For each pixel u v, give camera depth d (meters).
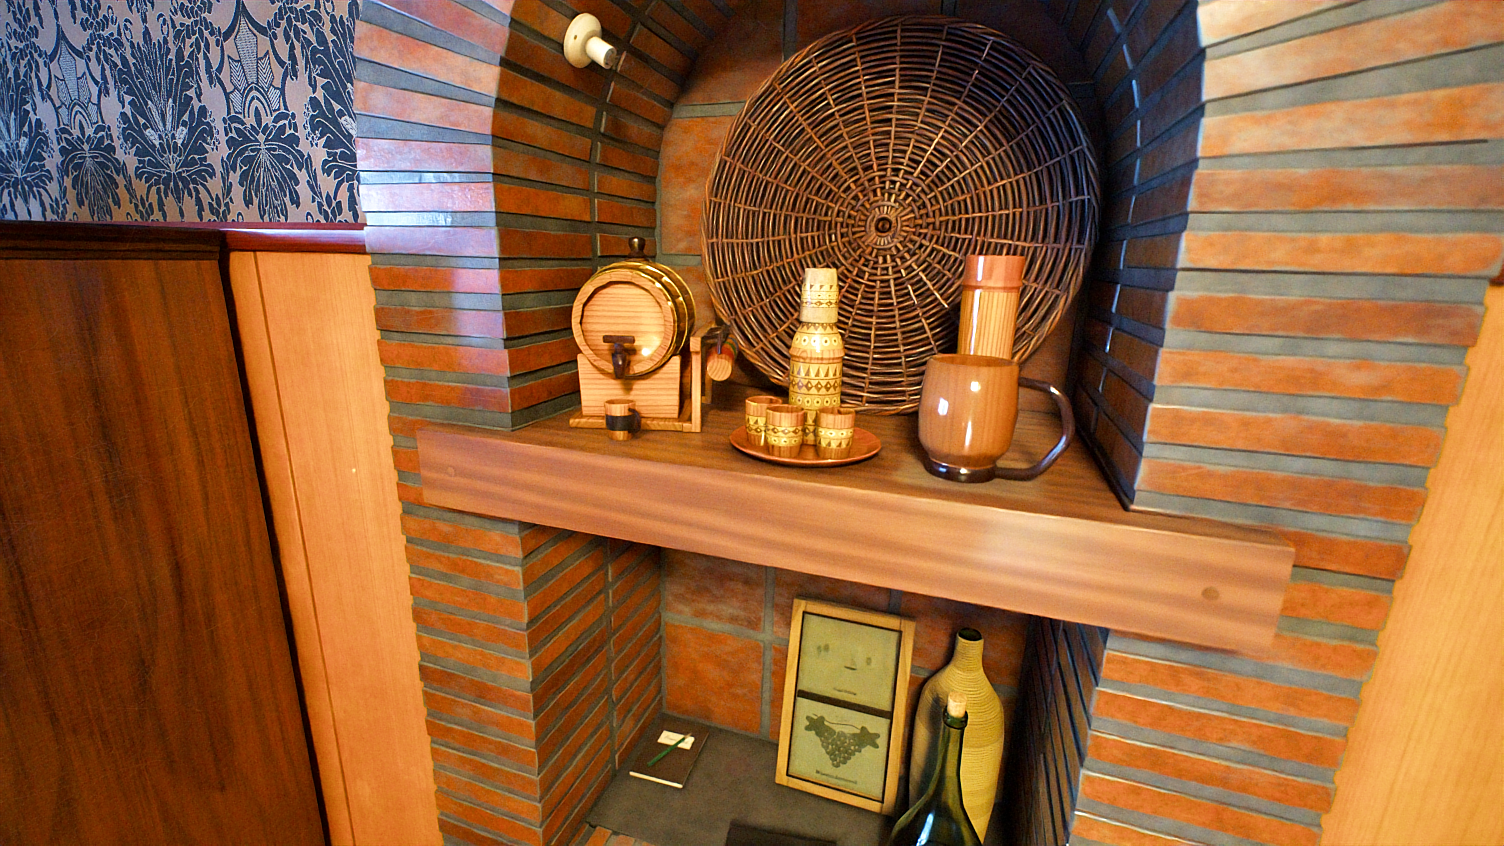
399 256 0.792
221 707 0.963
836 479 0.643
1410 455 0.504
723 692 1.279
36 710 0.763
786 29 0.954
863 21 0.913
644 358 0.783
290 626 1.076
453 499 0.797
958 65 0.874
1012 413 0.618
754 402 0.749
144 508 0.844
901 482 0.639
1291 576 0.553
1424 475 0.506
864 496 0.617
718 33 0.984
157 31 0.885
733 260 1.065
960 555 0.599
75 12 0.929
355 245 0.821
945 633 1.092
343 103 0.810
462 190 0.736
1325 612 0.549
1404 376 0.493
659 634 1.293
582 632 1.004
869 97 0.925
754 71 0.979
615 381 0.810
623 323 0.773
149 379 0.834
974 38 0.843
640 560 1.181
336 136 0.826
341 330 0.879
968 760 0.971
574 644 0.993
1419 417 0.498
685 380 0.928
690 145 1.039
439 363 0.808
